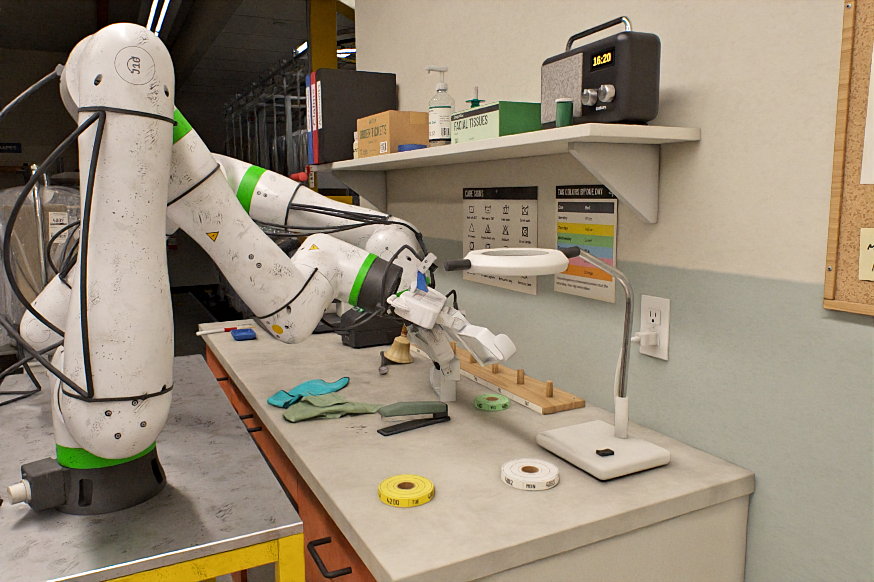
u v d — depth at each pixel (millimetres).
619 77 1061
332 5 3638
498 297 1734
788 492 1016
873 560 907
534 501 970
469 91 1792
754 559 1079
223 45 6308
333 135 2111
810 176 948
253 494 981
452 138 1518
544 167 1514
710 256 1115
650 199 1197
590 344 1412
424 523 909
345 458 1136
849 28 872
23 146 8259
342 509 952
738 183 1056
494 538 867
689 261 1156
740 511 1070
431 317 1107
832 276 916
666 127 1074
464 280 1893
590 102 1112
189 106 9072
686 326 1173
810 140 945
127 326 762
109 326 754
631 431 1249
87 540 855
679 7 1137
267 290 1049
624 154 1158
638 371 1288
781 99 980
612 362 1354
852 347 912
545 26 1474
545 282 1542
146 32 755
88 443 770
